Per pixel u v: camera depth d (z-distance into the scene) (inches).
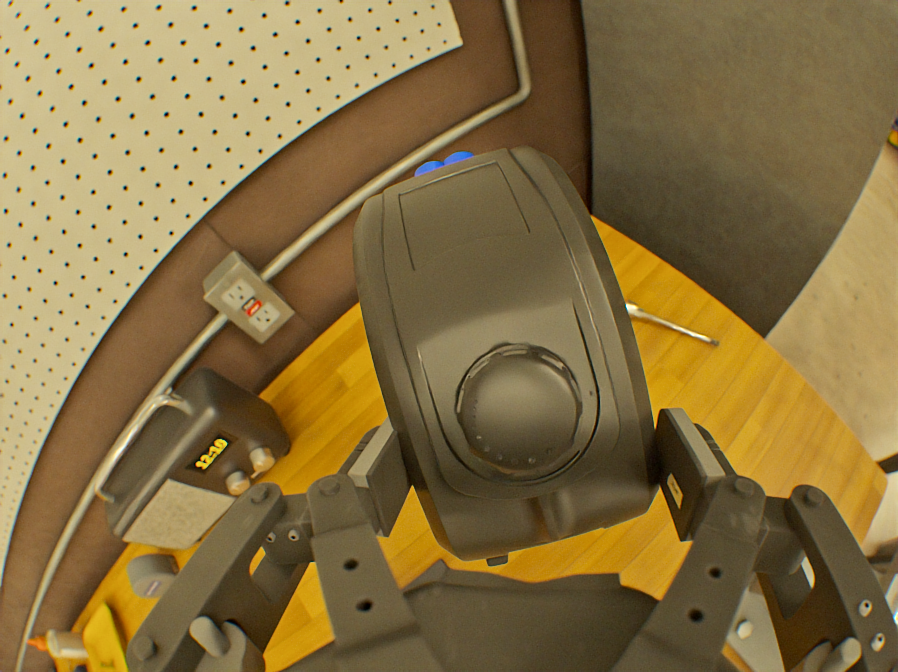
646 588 11.31
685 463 3.25
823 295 44.45
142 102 7.23
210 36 7.15
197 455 12.73
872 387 35.80
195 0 5.61
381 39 11.19
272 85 10.21
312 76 10.91
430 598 2.17
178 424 12.29
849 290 42.71
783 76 8.17
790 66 7.42
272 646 13.63
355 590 2.00
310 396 18.59
